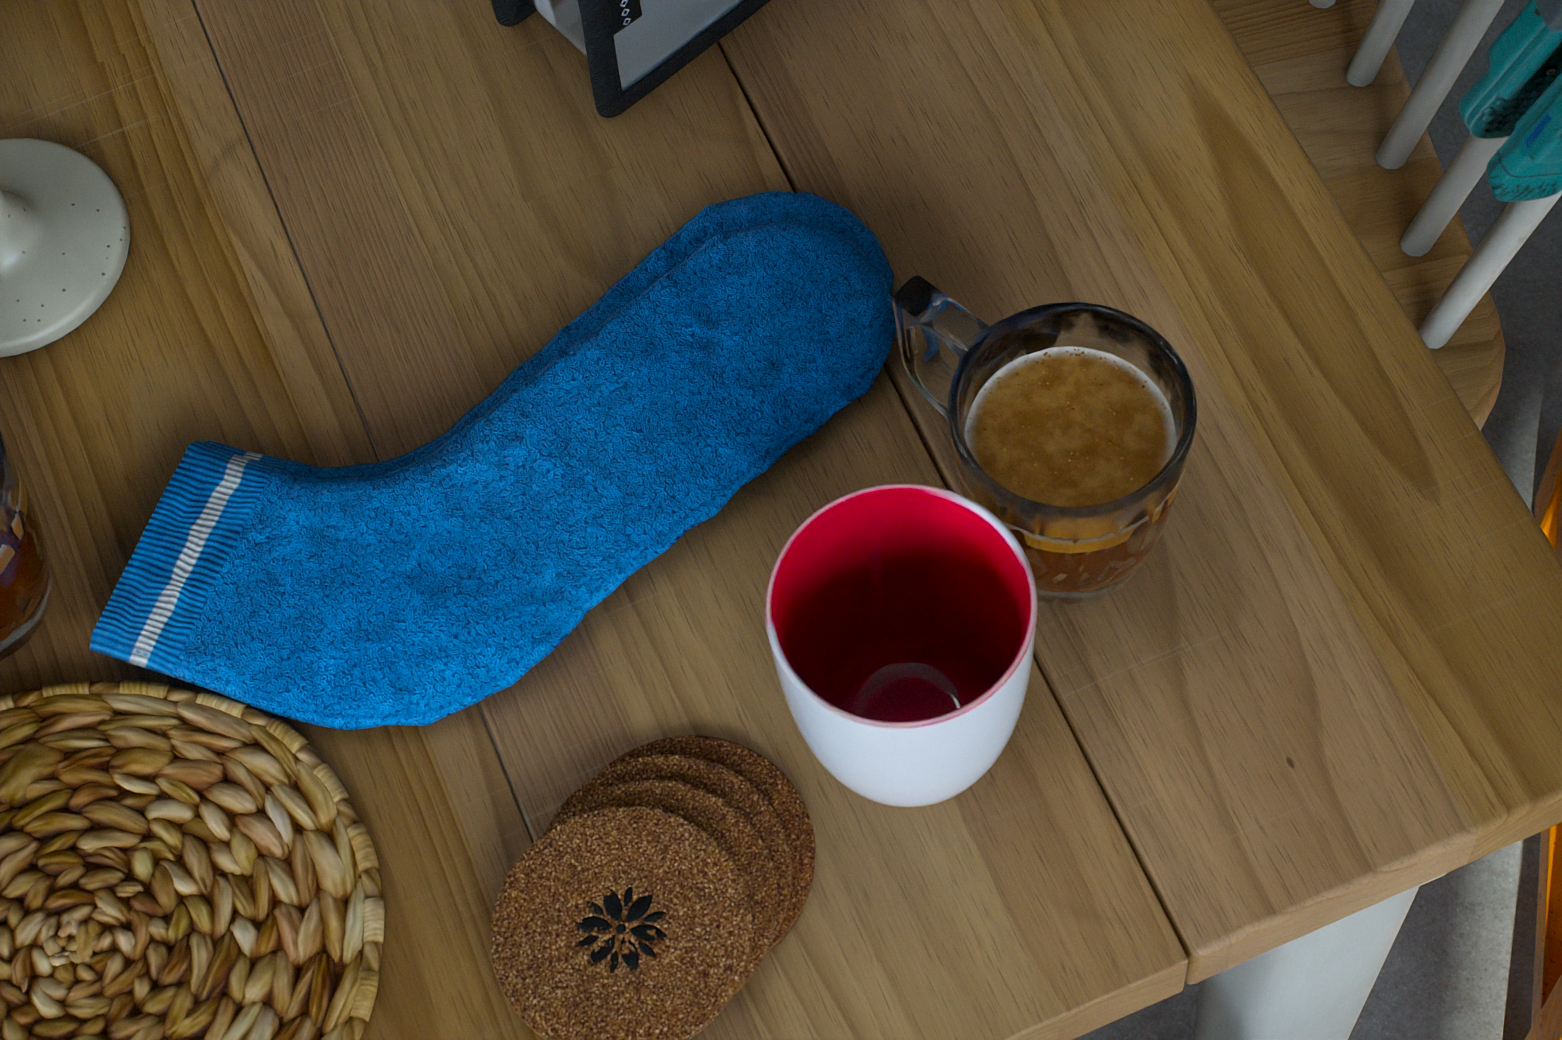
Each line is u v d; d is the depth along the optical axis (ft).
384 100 3.544
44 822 3.094
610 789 3.058
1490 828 3.021
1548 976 4.990
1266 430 3.253
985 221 3.408
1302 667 3.114
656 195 3.453
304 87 3.560
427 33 3.588
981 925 2.999
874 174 3.449
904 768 2.850
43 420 3.357
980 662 3.067
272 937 3.017
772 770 3.082
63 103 3.571
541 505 3.211
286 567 3.192
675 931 2.967
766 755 3.104
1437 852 3.013
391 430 3.323
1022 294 3.357
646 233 3.429
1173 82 3.485
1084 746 3.091
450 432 3.295
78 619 3.232
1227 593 3.161
